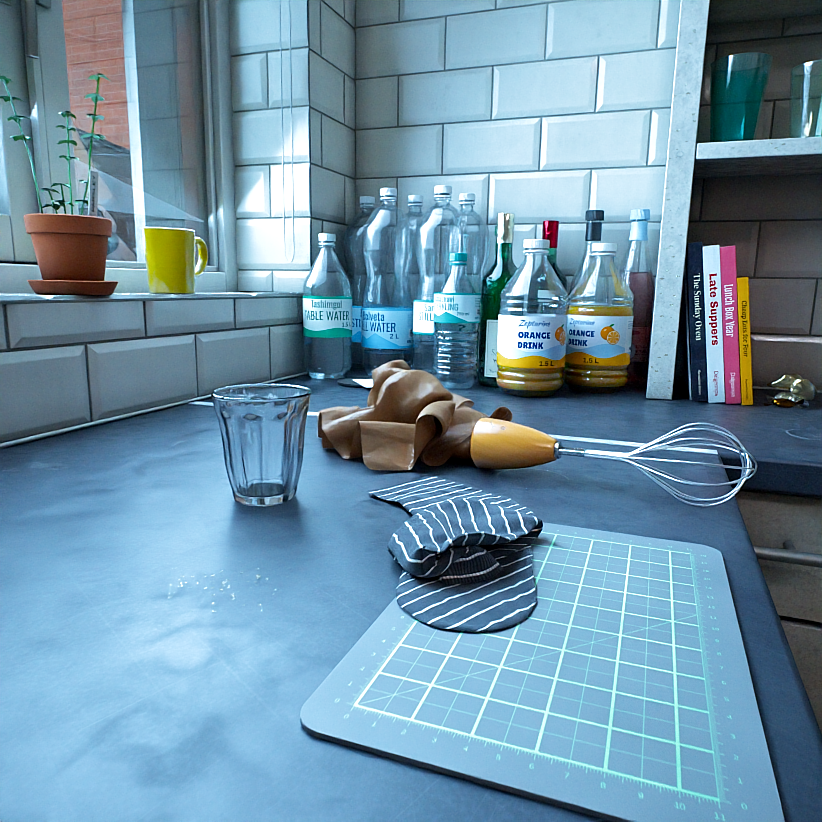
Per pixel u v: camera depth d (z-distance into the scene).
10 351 0.692
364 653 0.312
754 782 0.234
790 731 0.266
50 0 0.870
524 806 0.225
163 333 0.902
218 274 1.263
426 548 0.373
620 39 1.183
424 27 1.301
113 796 0.226
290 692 0.285
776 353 1.183
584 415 0.919
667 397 1.056
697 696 0.283
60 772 0.237
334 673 0.295
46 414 0.734
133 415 0.853
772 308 1.173
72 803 0.223
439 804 0.225
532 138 1.265
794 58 1.097
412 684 0.288
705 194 1.181
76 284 0.756
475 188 1.320
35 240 0.756
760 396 1.114
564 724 0.264
